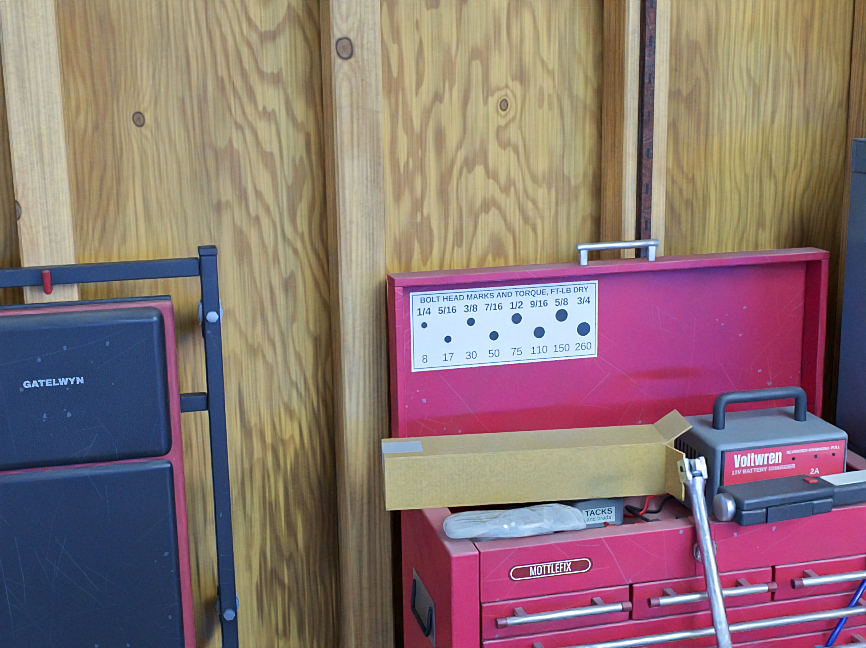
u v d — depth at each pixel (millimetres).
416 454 1527
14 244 1625
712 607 1436
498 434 1595
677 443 1658
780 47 1829
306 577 1830
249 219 1693
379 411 1706
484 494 1541
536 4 1725
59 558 1578
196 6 1615
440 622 1474
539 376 1720
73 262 1563
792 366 1816
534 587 1435
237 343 1727
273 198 1695
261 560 1807
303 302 1737
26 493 1549
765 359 1802
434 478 1530
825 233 1916
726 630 1426
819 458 1583
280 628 1838
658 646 1495
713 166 1845
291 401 1765
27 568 1571
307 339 1750
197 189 1667
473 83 1728
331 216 1678
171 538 1610
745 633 1522
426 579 1534
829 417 1992
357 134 1614
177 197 1663
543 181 1785
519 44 1732
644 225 1728
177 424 1586
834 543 1525
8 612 1577
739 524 1457
